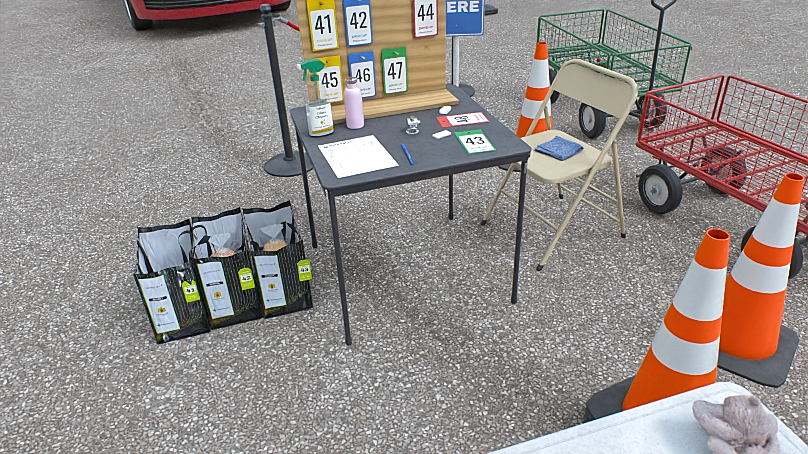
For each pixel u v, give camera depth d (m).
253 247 2.548
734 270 2.109
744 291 2.070
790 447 1.026
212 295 2.353
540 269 2.673
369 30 2.373
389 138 2.239
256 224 2.610
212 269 2.295
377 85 2.509
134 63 5.600
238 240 2.631
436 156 2.094
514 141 2.173
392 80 2.508
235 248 2.648
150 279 2.223
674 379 1.649
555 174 2.516
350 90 2.249
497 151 2.108
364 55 2.418
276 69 3.336
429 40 2.480
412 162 2.043
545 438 1.057
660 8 3.280
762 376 2.086
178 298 2.300
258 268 2.344
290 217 2.642
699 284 1.523
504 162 2.102
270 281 2.392
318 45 2.340
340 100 2.482
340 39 2.364
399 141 2.213
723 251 1.472
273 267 2.362
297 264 2.386
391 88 2.525
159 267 2.568
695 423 1.073
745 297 2.072
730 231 2.881
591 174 2.543
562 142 2.738
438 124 2.333
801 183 1.874
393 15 2.381
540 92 3.315
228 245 2.628
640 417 1.089
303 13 2.272
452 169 2.049
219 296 2.365
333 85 2.440
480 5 3.210
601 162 2.590
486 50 5.530
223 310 2.404
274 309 2.467
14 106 4.733
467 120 2.348
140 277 2.205
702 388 1.139
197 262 2.259
